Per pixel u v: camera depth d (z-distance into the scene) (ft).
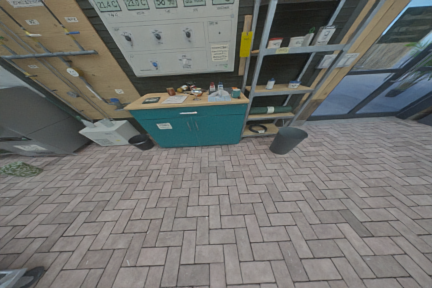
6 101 3.715
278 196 3.438
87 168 4.772
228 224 2.924
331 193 3.434
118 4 2.477
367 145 5.069
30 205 3.594
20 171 4.219
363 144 5.136
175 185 3.914
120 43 3.027
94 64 3.650
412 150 4.699
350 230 2.705
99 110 5.168
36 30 2.958
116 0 2.430
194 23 2.771
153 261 2.446
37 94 4.394
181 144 5.121
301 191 3.527
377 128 6.129
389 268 2.210
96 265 2.441
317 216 2.970
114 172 4.525
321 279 2.145
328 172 4.036
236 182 3.893
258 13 2.907
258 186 3.735
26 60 3.487
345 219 2.890
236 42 3.377
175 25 2.787
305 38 2.925
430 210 2.954
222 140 4.986
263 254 2.451
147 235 2.821
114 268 2.392
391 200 3.195
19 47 3.226
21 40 3.052
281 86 4.116
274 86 4.172
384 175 3.831
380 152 4.699
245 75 4.062
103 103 4.870
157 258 2.480
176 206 3.351
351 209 3.063
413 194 3.294
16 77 3.890
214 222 2.974
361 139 5.430
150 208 3.340
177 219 3.072
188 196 3.589
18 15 2.734
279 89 3.775
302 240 2.602
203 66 3.573
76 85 4.184
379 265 2.246
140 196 3.655
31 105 4.222
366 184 3.619
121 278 2.276
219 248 2.562
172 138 4.707
